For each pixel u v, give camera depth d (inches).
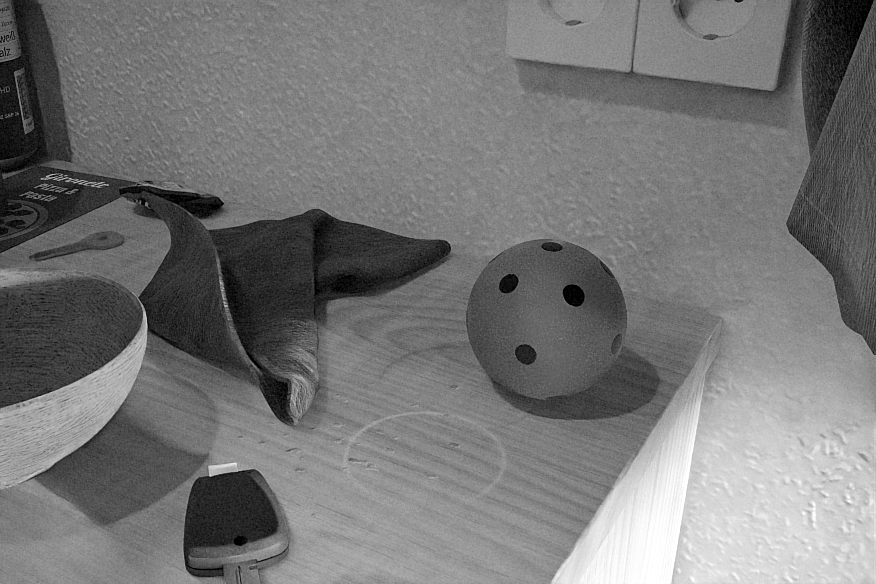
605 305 14.80
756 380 19.73
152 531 12.72
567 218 20.58
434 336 18.06
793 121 17.44
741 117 17.89
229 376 16.53
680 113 18.45
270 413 15.46
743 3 17.08
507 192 21.10
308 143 23.49
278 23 22.58
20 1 26.91
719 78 17.39
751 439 20.30
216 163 25.36
